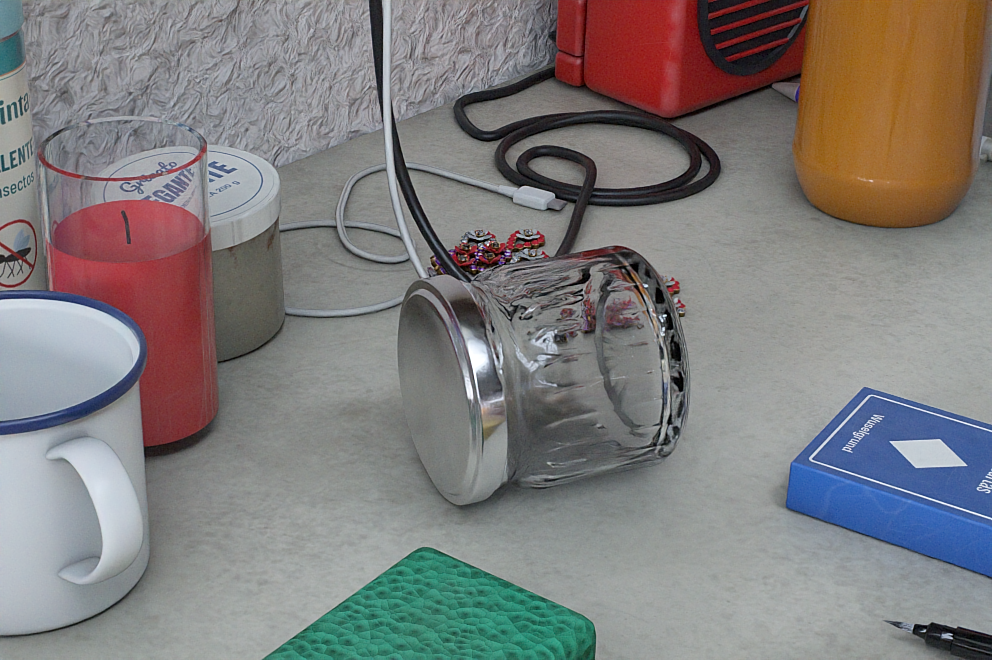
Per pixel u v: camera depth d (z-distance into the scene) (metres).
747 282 0.842
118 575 0.616
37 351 0.648
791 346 0.791
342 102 0.966
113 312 0.630
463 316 0.641
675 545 0.662
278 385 0.752
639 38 0.989
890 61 0.850
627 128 0.996
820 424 0.736
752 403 0.749
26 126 0.725
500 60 1.051
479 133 0.974
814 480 0.671
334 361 0.770
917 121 0.862
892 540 0.663
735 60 1.010
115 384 0.587
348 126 0.975
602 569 0.648
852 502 0.666
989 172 0.958
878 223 0.892
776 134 0.994
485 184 0.919
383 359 0.772
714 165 0.943
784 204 0.917
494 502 0.682
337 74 0.957
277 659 0.545
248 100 0.916
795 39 1.042
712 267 0.854
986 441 0.689
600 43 1.010
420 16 0.989
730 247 0.873
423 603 0.571
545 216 0.897
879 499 0.660
